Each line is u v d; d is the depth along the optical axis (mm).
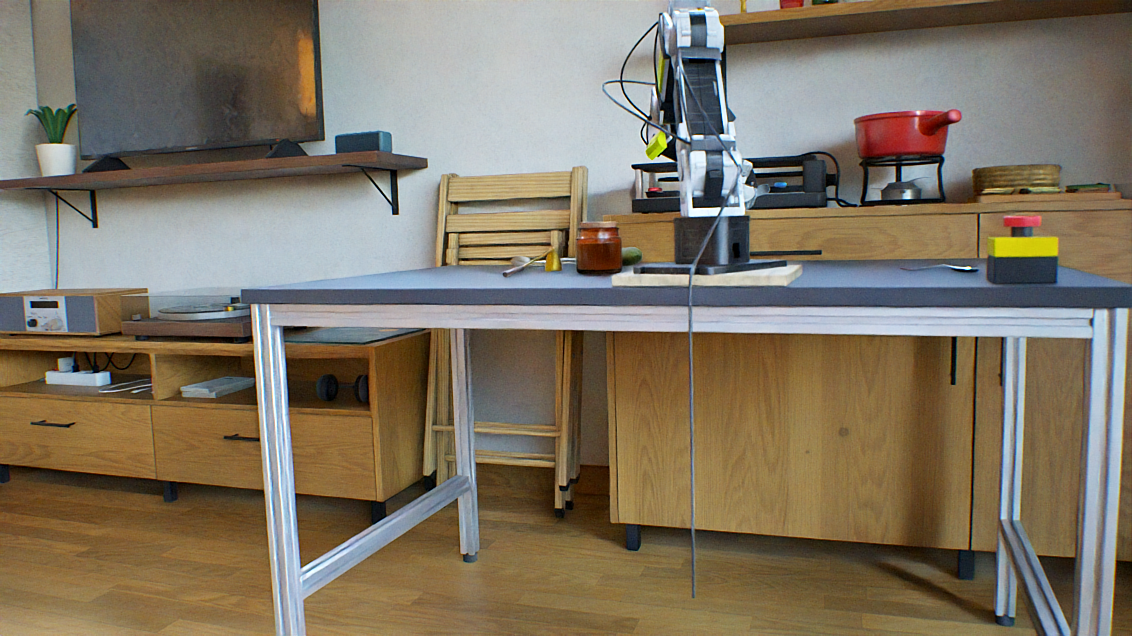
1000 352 1707
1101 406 922
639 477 1988
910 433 1781
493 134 2491
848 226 1777
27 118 3000
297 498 2533
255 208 2791
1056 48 1998
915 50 2101
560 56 2399
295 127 2479
